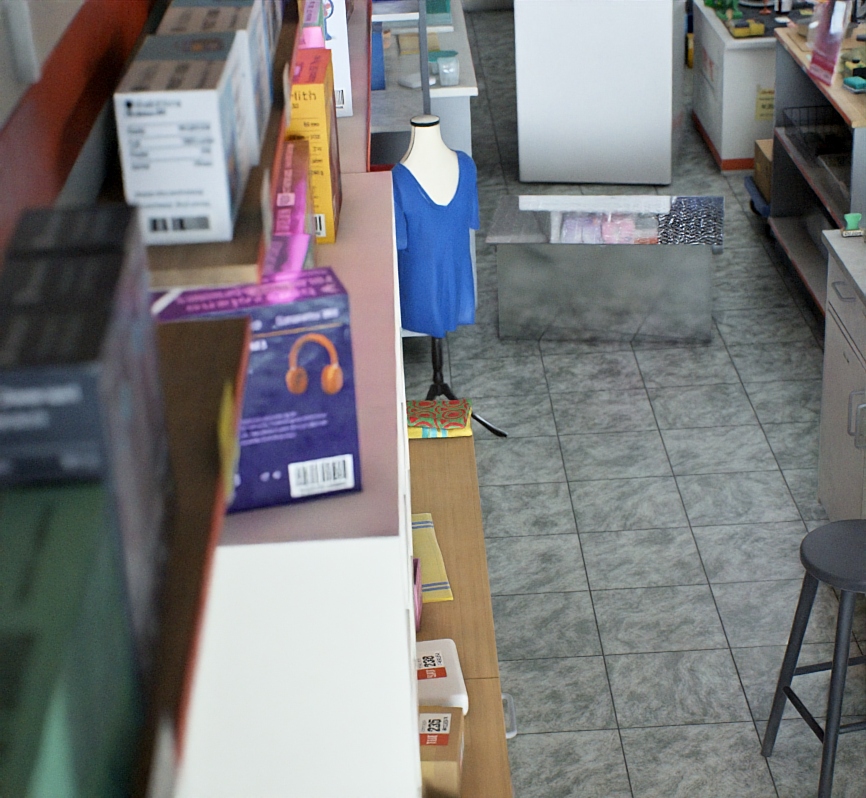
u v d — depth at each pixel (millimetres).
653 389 6332
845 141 6752
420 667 3095
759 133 8363
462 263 5837
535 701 4648
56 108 1612
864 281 4667
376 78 6706
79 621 798
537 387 6394
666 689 4669
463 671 3160
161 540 1086
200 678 1896
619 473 5770
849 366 4874
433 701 3011
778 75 7208
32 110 1508
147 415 1059
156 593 1046
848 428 4768
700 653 4812
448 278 5795
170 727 971
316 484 1904
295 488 1900
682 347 6652
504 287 6701
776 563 5217
